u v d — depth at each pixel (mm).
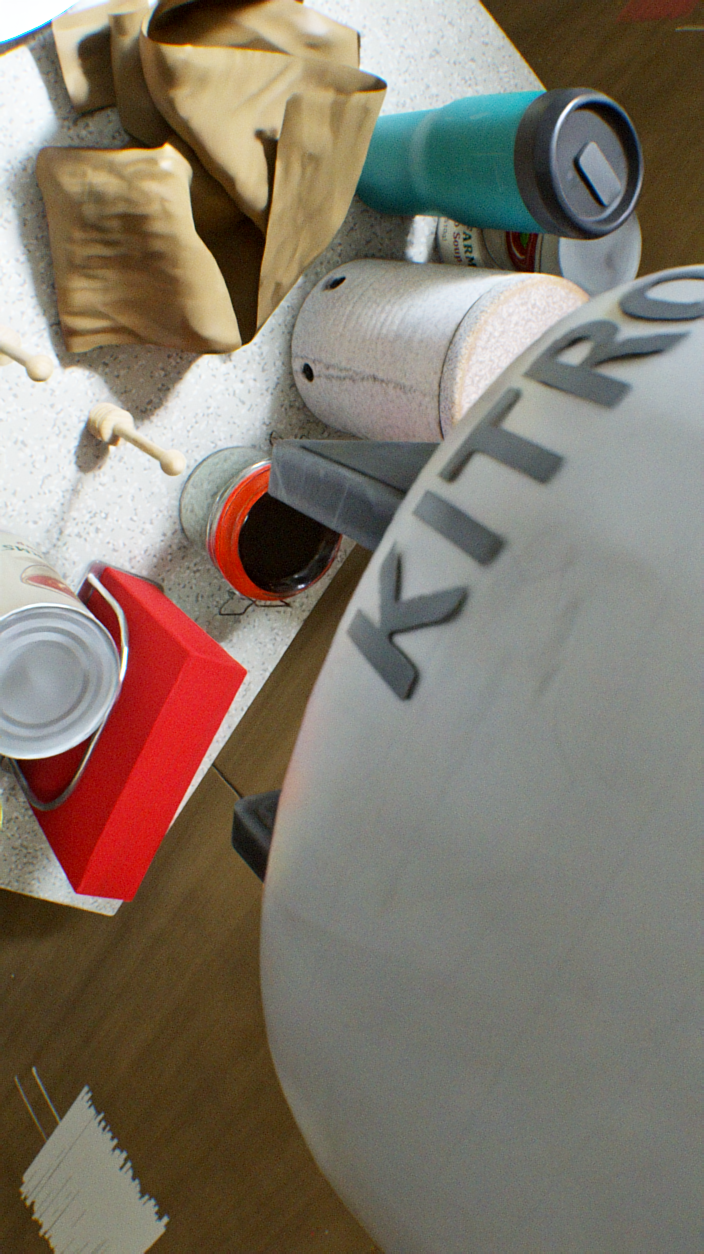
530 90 533
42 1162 561
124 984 595
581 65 767
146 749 404
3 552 413
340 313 471
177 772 420
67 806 438
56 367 431
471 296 403
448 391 399
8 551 416
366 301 458
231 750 634
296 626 597
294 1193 429
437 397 408
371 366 447
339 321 470
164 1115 515
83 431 454
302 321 499
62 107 371
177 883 608
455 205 422
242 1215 440
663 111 651
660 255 580
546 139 348
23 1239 533
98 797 419
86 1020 604
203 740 422
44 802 458
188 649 402
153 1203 481
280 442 65
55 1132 568
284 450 63
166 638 417
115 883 423
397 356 428
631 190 392
